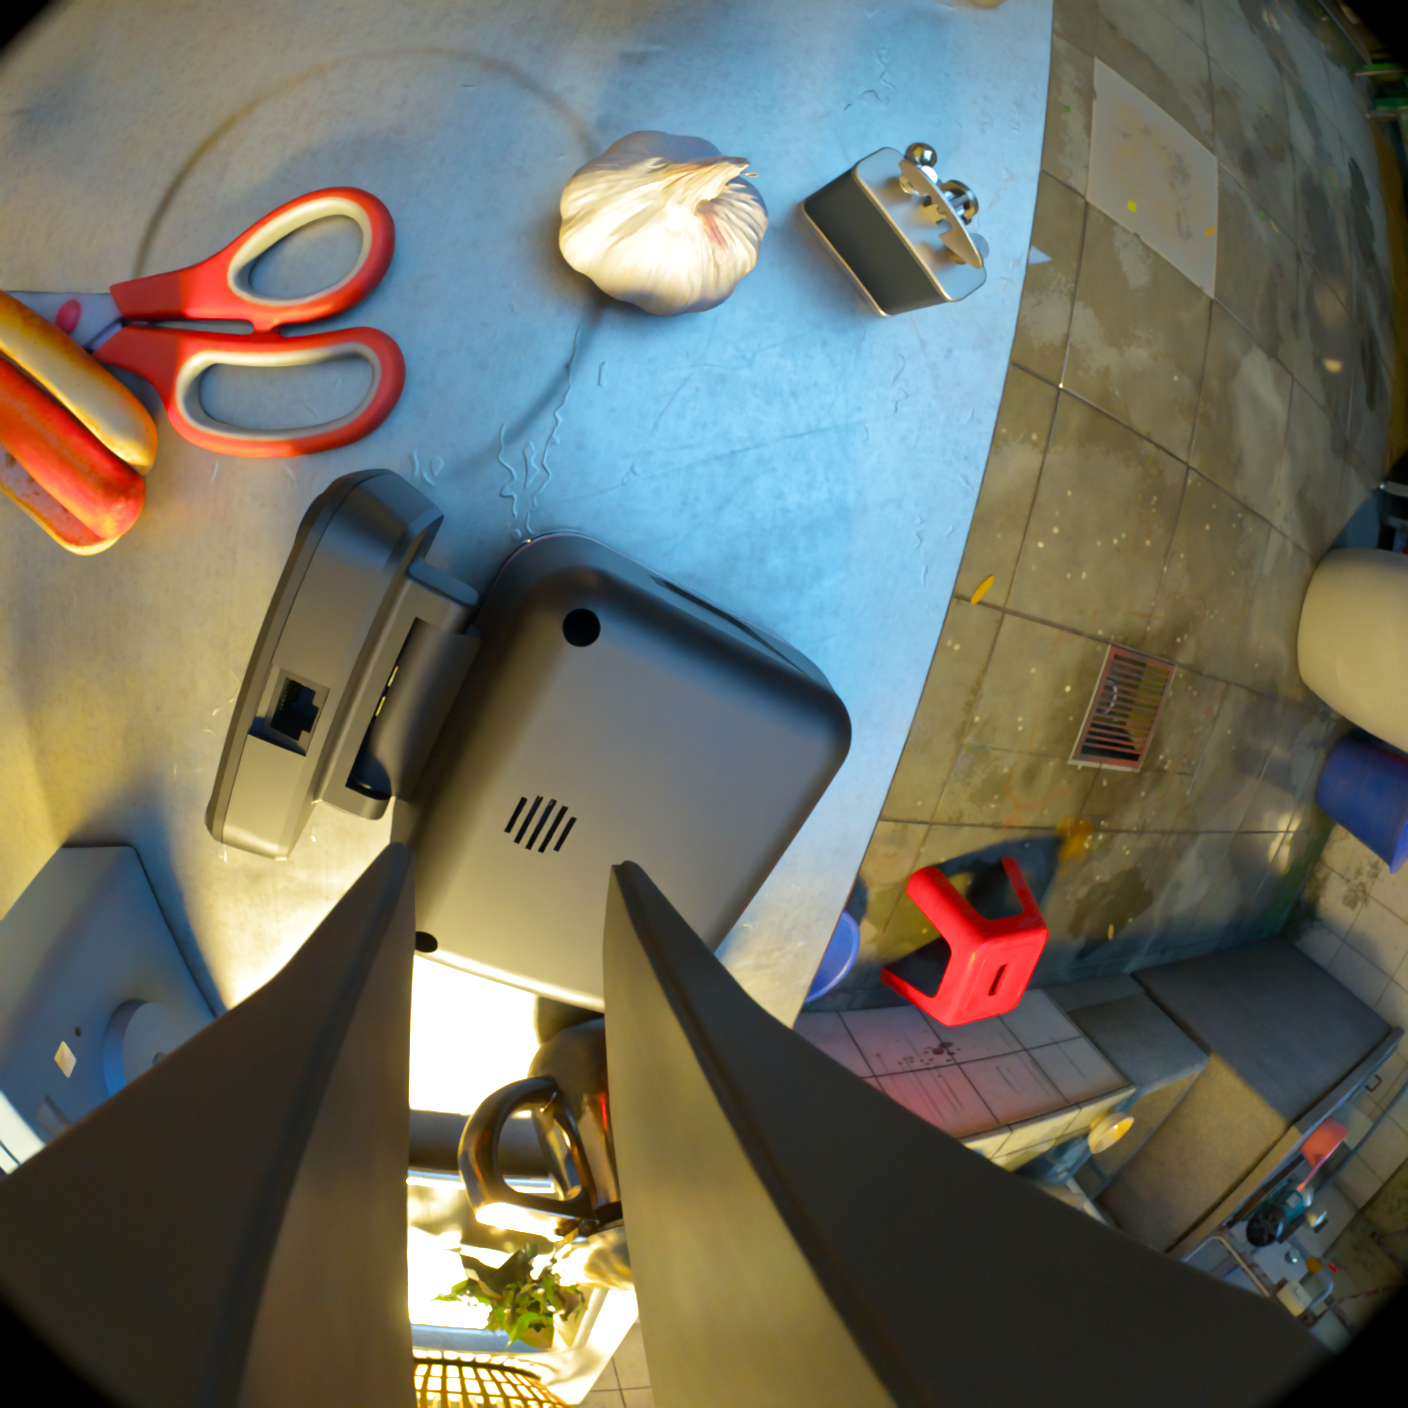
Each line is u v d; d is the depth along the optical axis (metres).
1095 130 0.874
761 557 0.208
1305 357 1.152
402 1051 0.057
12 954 0.119
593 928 0.156
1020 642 1.162
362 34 0.124
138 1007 0.152
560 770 0.141
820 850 0.247
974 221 0.186
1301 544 1.316
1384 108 0.901
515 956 0.154
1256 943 1.868
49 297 0.120
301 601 0.118
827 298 0.186
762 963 0.258
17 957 0.118
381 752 0.159
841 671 0.226
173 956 0.194
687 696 0.143
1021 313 0.971
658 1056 0.051
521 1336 0.256
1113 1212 1.339
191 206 0.131
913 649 0.229
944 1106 1.097
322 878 0.207
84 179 0.112
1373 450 1.326
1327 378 1.192
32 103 0.086
